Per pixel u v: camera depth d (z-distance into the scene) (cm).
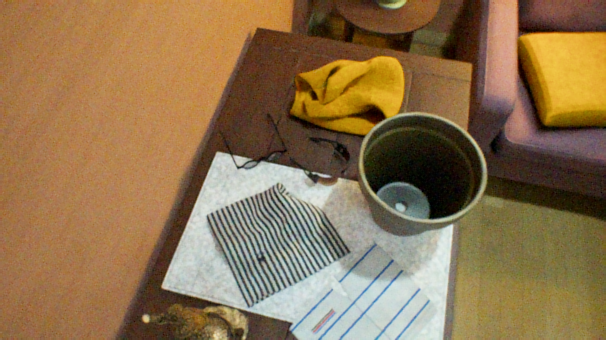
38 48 52.9
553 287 165.7
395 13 171.2
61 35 56.1
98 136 68.4
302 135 111.2
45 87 55.3
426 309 88.3
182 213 100.7
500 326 158.9
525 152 151.4
